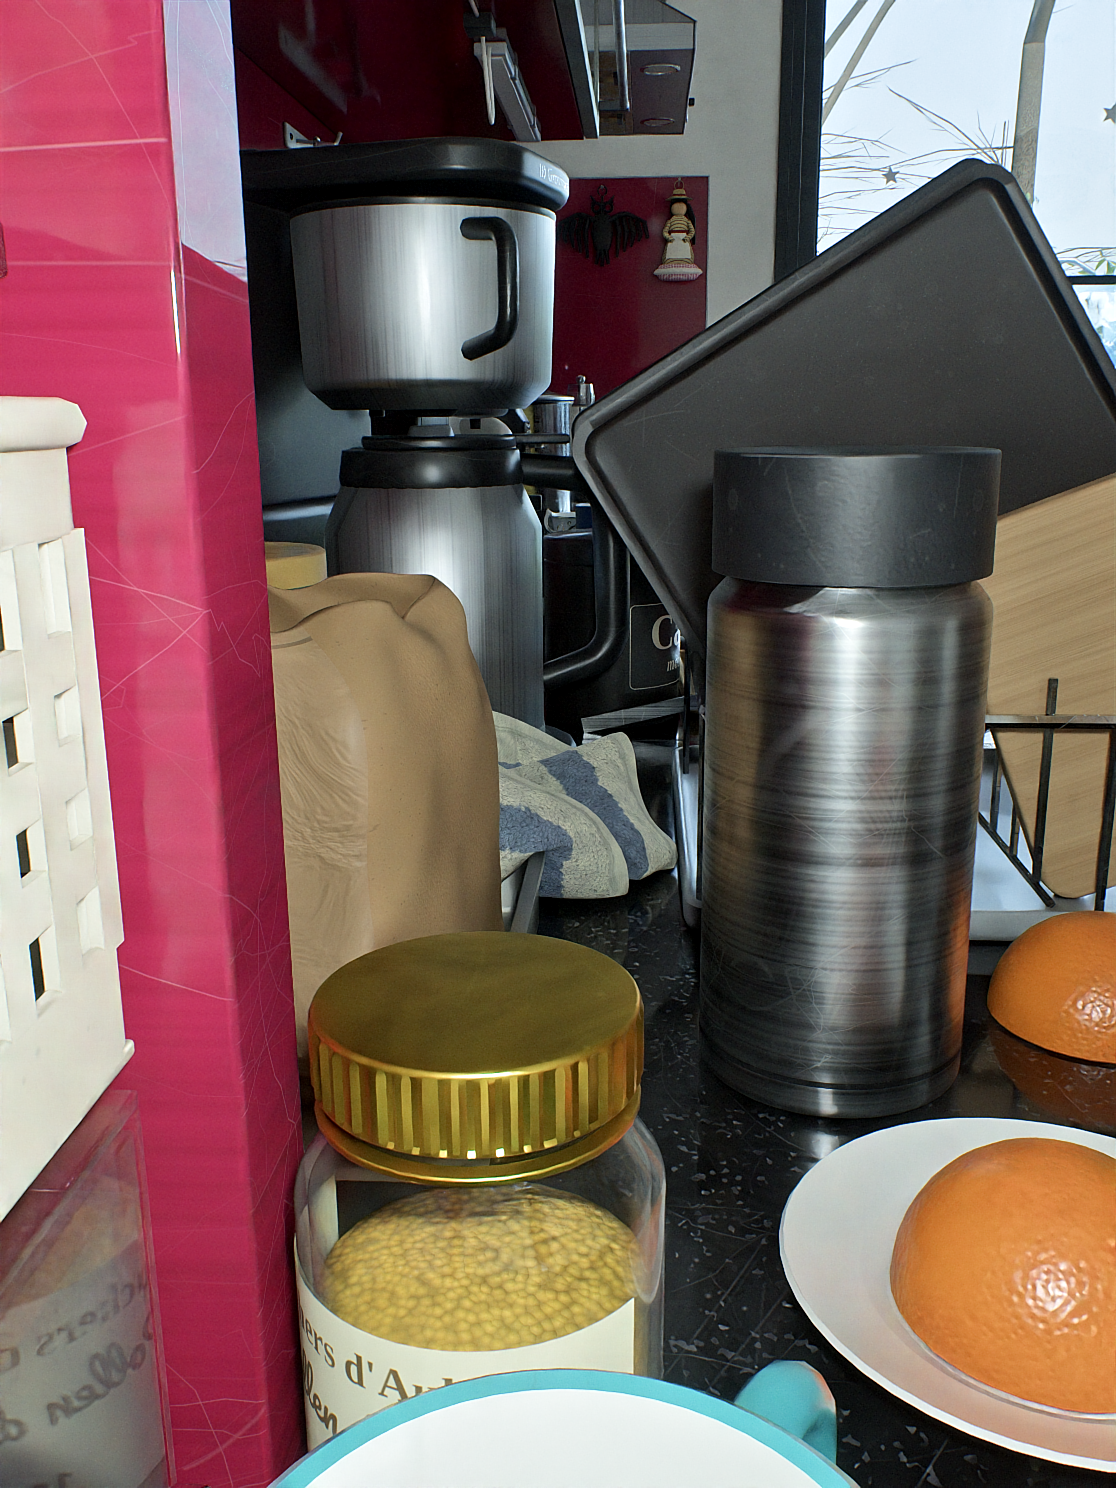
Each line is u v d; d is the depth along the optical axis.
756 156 2.885
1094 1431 0.265
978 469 0.362
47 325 0.191
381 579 0.477
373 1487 0.171
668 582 0.659
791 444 0.640
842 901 0.382
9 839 0.170
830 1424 0.201
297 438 0.721
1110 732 0.549
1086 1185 0.295
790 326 0.626
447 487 0.671
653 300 2.968
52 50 0.181
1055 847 0.563
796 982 0.393
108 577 0.199
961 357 0.625
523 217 0.643
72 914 0.189
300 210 0.646
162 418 0.193
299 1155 0.257
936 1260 0.298
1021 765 0.555
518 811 0.525
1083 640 0.540
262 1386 0.236
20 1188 0.173
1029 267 0.613
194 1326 0.233
